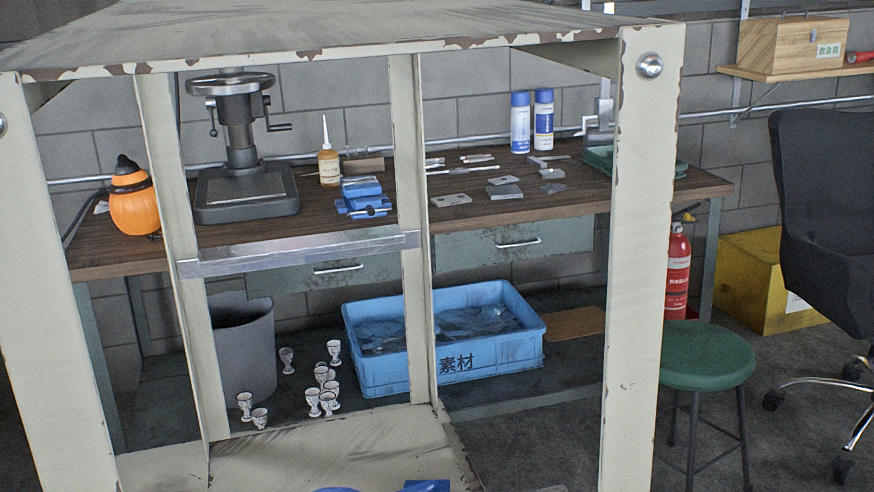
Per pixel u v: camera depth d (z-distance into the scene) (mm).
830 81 3109
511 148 2642
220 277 2728
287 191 2144
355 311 2647
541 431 2456
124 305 2673
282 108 2574
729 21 2894
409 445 769
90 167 2480
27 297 245
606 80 2617
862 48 3093
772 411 2505
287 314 2848
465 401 2307
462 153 2660
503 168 2458
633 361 319
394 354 2290
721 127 3052
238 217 2057
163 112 663
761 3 2918
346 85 2602
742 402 2042
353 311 2645
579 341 2623
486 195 2199
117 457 821
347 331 2633
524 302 2579
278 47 251
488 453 2361
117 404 2713
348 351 2626
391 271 2040
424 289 792
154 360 2625
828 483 2167
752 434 2394
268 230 1998
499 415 2549
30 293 244
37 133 2403
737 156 3121
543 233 2121
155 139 669
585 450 2354
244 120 2254
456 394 2345
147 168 2528
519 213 2055
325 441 781
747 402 2559
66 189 2485
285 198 2083
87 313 1865
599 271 3145
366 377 2310
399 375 2335
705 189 2185
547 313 2832
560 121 2859
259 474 736
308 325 2887
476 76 2711
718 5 2874
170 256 687
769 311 2933
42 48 281
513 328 2593
